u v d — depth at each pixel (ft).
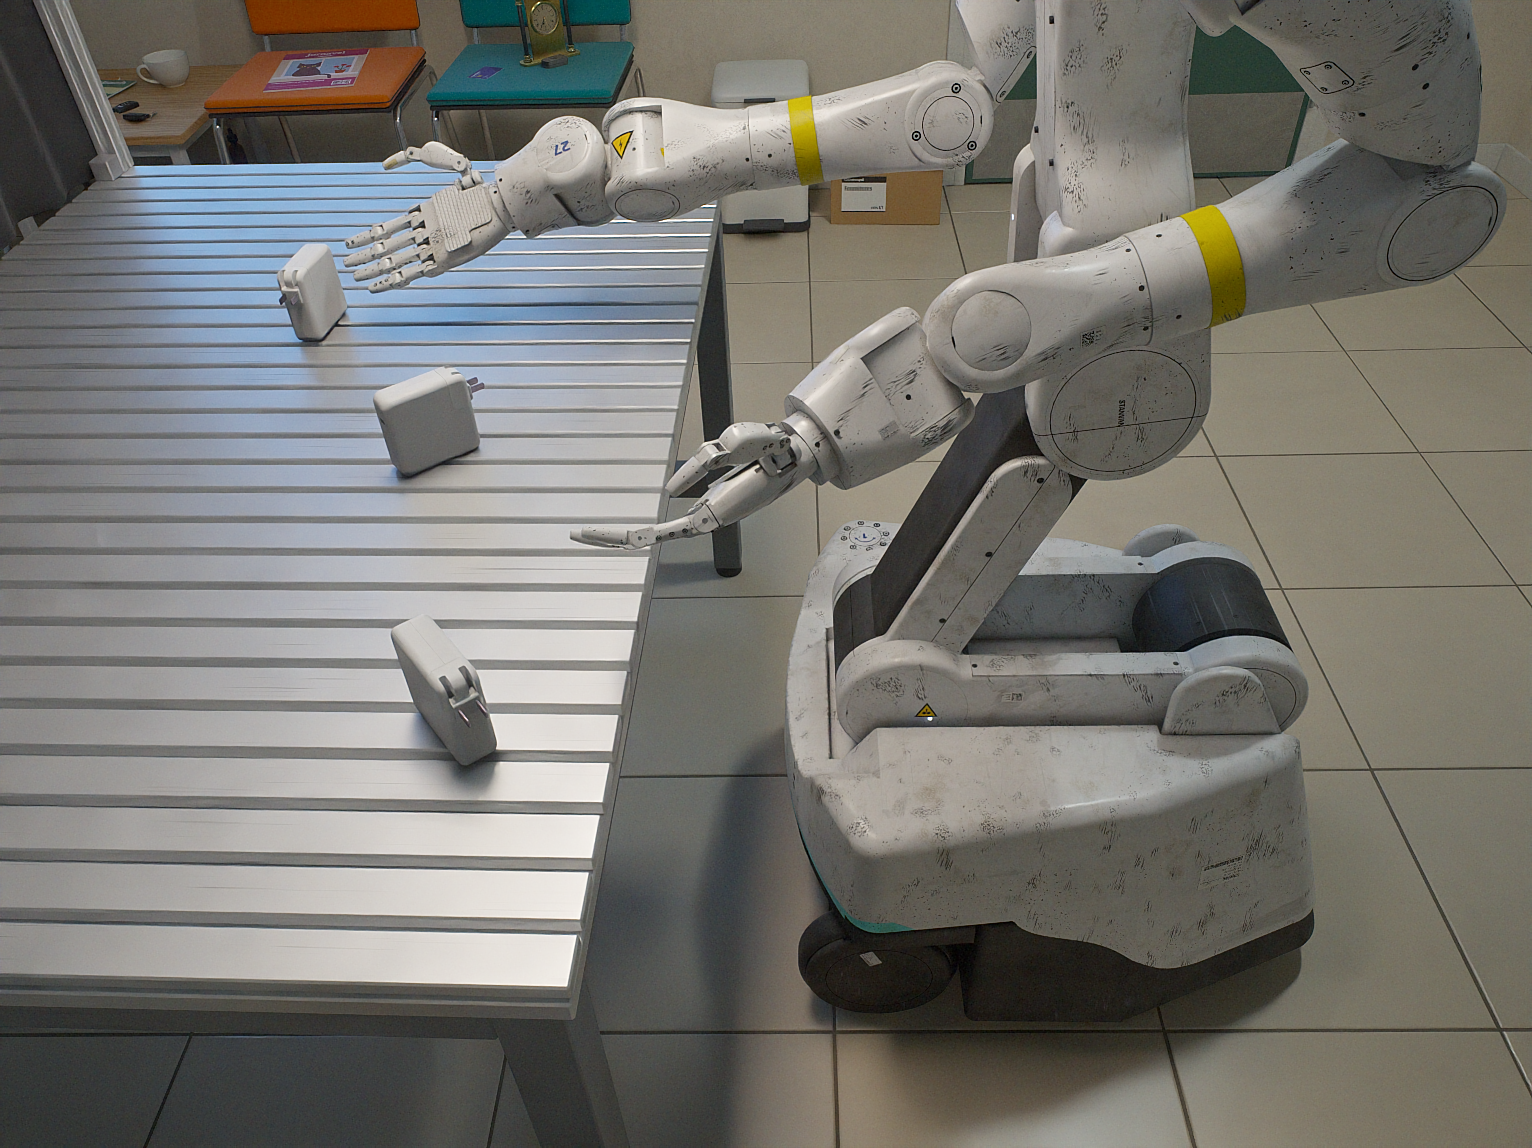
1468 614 6.235
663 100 3.657
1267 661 3.921
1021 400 3.477
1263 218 2.493
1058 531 6.889
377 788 2.485
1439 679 5.879
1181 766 3.935
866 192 10.087
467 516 3.216
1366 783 5.392
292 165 5.287
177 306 4.255
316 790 2.486
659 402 3.636
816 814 4.061
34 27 4.840
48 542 3.184
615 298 4.185
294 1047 4.567
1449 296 8.943
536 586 2.991
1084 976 4.216
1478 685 5.839
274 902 2.273
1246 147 10.608
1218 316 2.580
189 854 2.376
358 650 2.815
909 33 10.027
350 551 3.127
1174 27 2.706
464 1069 4.477
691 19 9.973
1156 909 4.072
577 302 4.175
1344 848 5.122
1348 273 2.520
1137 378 3.191
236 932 2.224
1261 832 4.093
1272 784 3.994
